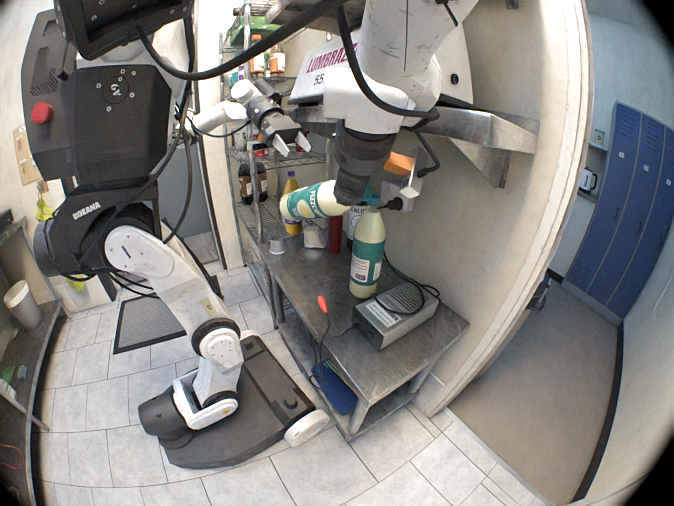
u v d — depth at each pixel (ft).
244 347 3.231
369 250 1.985
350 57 0.457
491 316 1.756
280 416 2.408
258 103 1.827
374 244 1.954
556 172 1.042
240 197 5.441
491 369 3.302
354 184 1.264
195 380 2.281
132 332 3.887
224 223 5.513
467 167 1.689
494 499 1.308
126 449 1.850
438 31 0.331
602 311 3.560
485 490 1.495
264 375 2.915
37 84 0.371
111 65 0.581
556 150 1.002
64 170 0.696
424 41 0.376
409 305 1.929
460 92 1.169
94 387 2.557
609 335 2.935
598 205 3.511
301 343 3.548
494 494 1.381
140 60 0.652
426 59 0.459
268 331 4.354
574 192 1.037
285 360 3.795
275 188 5.807
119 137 0.804
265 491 1.861
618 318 2.989
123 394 2.669
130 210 1.161
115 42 0.415
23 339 2.114
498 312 1.674
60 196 3.022
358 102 0.775
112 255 1.022
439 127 0.884
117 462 1.589
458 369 2.181
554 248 1.265
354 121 0.863
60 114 0.546
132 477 1.490
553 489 0.925
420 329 1.968
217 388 2.140
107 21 0.329
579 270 4.324
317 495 1.858
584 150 0.880
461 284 2.016
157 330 4.066
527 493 1.135
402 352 1.766
